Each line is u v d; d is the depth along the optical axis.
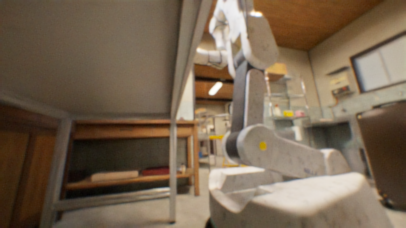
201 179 2.205
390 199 1.004
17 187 0.785
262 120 0.571
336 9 2.246
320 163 0.563
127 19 0.293
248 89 0.585
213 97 6.443
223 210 0.456
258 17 0.652
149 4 0.265
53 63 0.427
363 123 1.155
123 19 0.293
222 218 0.457
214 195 0.551
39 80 0.522
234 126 0.614
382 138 1.034
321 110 2.956
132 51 0.391
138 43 0.362
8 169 0.738
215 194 0.561
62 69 0.460
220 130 7.348
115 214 1.156
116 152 1.779
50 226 0.819
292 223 0.296
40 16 0.278
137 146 1.859
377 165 1.073
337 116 2.679
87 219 1.095
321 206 0.327
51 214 0.825
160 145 1.939
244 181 0.674
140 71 0.494
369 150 1.121
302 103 2.856
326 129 2.793
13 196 0.765
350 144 2.486
